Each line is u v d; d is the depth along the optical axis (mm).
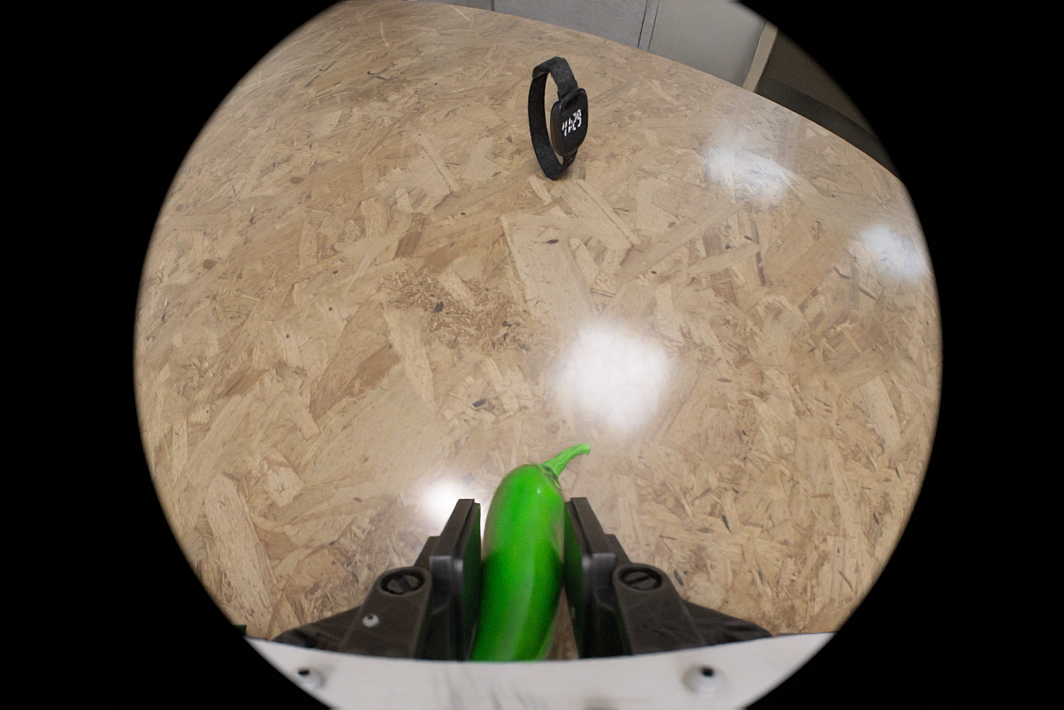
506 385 178
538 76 200
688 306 205
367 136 273
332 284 203
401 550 143
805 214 250
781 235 237
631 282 211
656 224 235
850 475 162
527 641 82
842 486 159
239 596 128
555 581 102
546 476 136
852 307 211
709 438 169
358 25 411
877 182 287
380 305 197
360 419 167
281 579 133
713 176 263
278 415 166
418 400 173
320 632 56
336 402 171
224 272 206
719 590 139
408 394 174
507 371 182
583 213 236
